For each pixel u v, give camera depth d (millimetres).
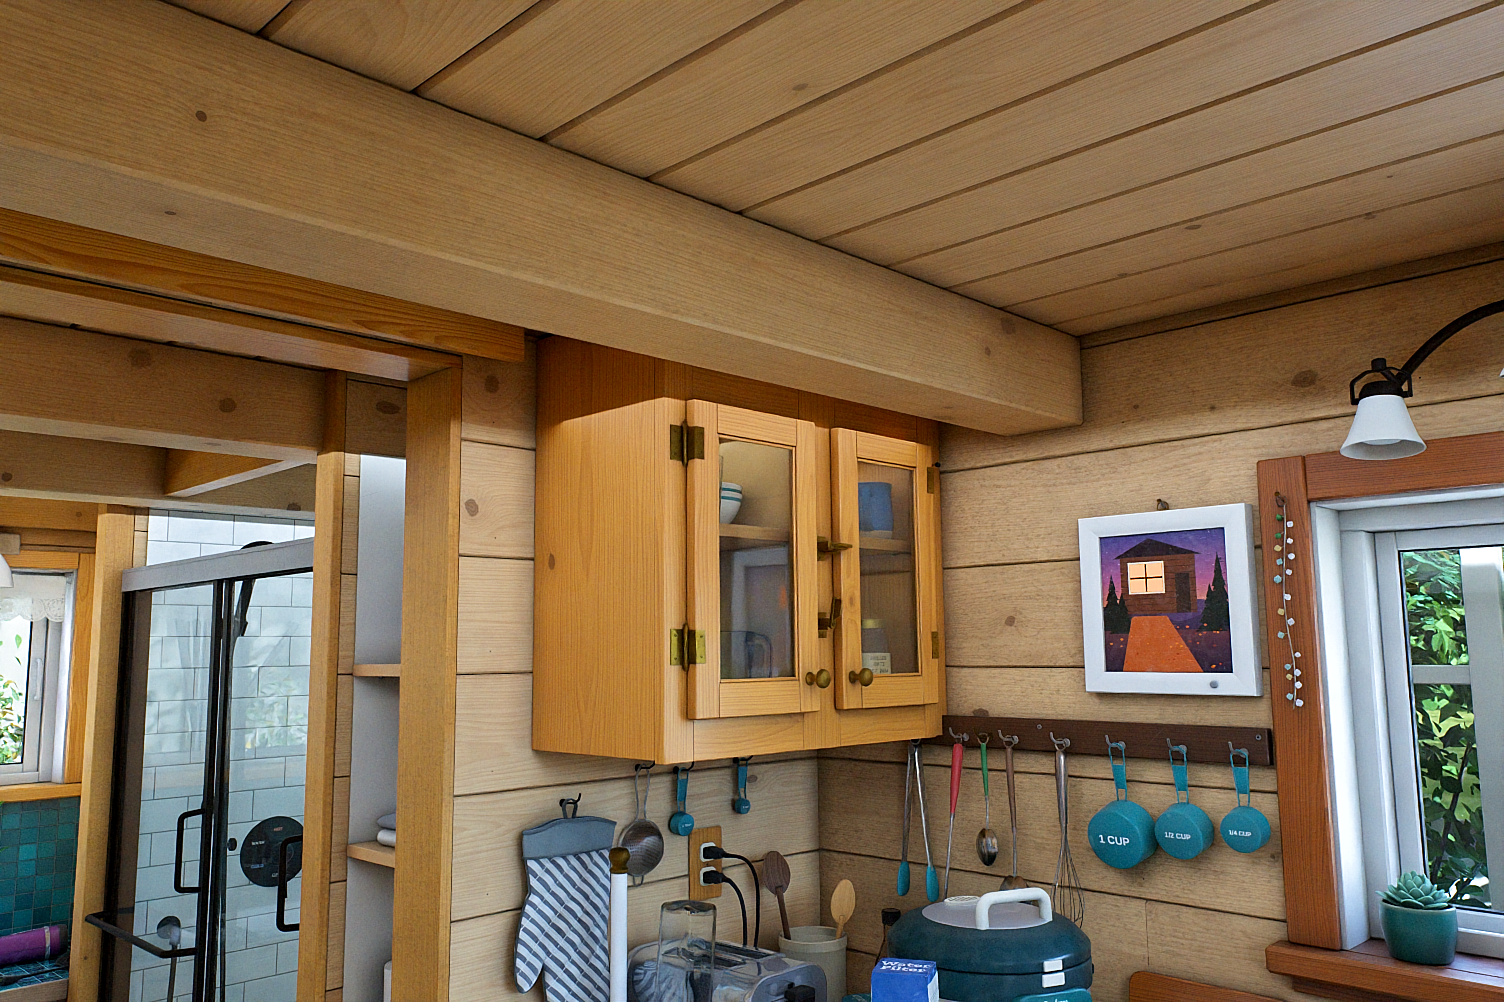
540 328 1226
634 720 1524
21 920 2958
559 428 1695
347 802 1885
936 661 1876
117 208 892
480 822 1618
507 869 1642
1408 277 1484
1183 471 1670
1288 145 1127
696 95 1009
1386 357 1491
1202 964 1600
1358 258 1459
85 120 811
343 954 1860
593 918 1693
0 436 2332
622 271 1146
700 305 1219
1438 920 1403
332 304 1441
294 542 2054
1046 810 1785
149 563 2747
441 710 1594
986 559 1895
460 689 1613
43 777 3098
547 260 1082
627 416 1583
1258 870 1556
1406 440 1376
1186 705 1641
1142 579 1680
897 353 1460
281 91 913
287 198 908
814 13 882
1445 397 1441
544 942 1633
